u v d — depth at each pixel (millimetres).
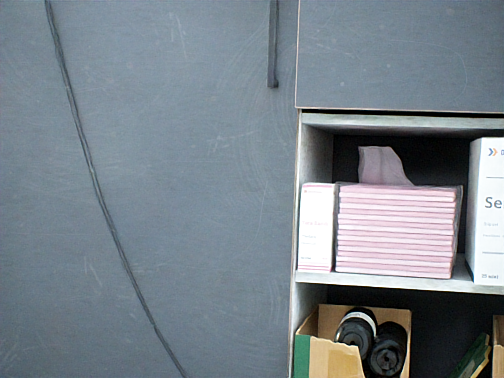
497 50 1397
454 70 1409
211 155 1549
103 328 1592
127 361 1585
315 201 1519
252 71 1533
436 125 1503
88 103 1587
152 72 1565
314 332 1775
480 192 1443
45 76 1601
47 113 1601
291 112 1523
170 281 1568
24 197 1613
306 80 1452
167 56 1559
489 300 1980
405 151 2005
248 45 1533
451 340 1996
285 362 1535
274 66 1490
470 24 1403
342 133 1968
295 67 1520
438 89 1414
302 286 1644
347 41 1438
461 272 1614
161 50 1561
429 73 1416
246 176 1539
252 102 1534
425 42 1416
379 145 2015
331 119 1534
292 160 1524
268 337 1539
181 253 1563
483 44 1401
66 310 1604
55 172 1601
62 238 1602
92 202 1590
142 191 1573
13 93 1612
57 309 1607
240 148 1540
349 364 1506
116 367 1589
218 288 1553
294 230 1540
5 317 1625
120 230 1582
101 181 1586
